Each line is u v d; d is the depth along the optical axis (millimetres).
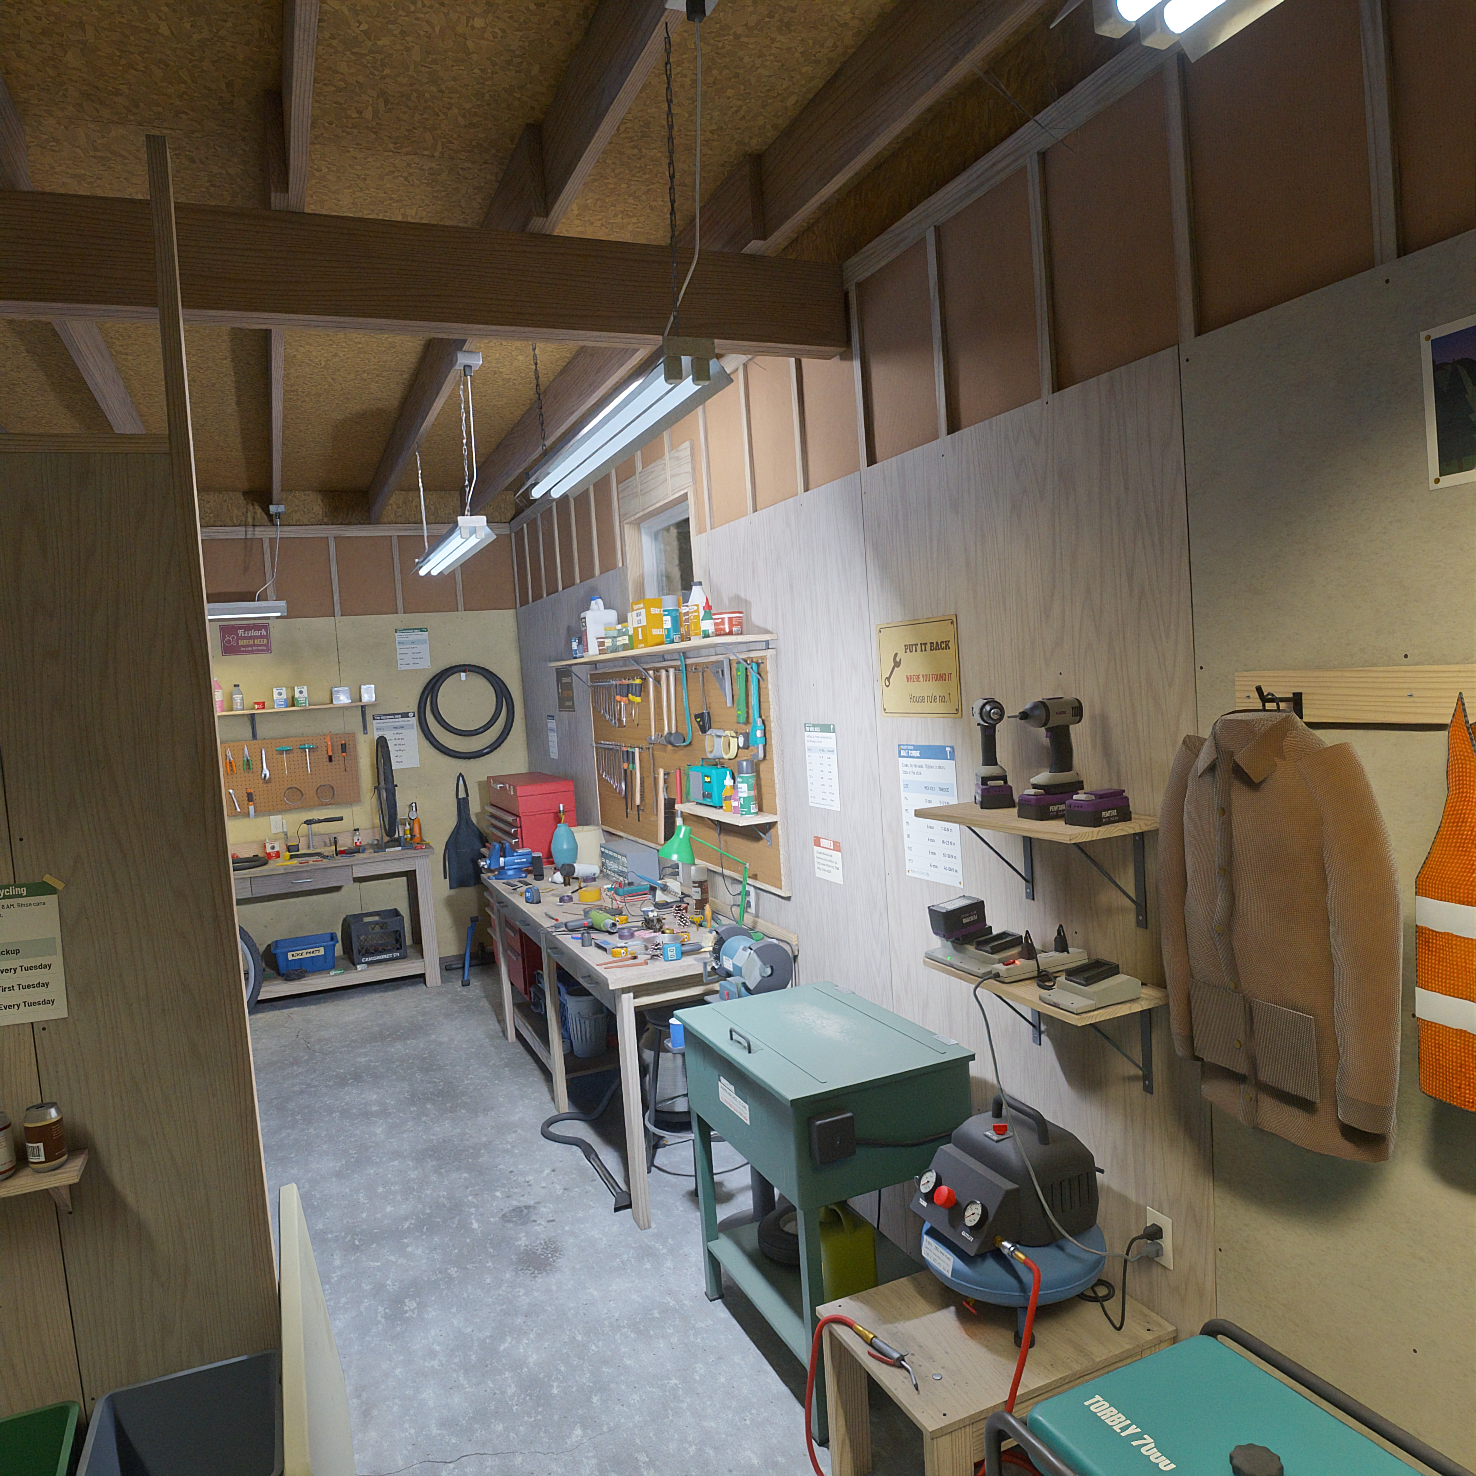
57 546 2082
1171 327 2055
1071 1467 1634
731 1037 2885
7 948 2063
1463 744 1493
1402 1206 1743
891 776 3128
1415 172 1590
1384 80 1600
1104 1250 2289
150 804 2162
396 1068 5393
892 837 3153
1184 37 969
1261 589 1903
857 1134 2548
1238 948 1808
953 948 2534
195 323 2527
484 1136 4493
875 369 3043
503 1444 2615
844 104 2488
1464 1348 1658
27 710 2069
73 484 2090
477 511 6988
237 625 6868
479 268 2702
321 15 2151
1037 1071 2617
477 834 7477
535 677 7228
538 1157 4257
